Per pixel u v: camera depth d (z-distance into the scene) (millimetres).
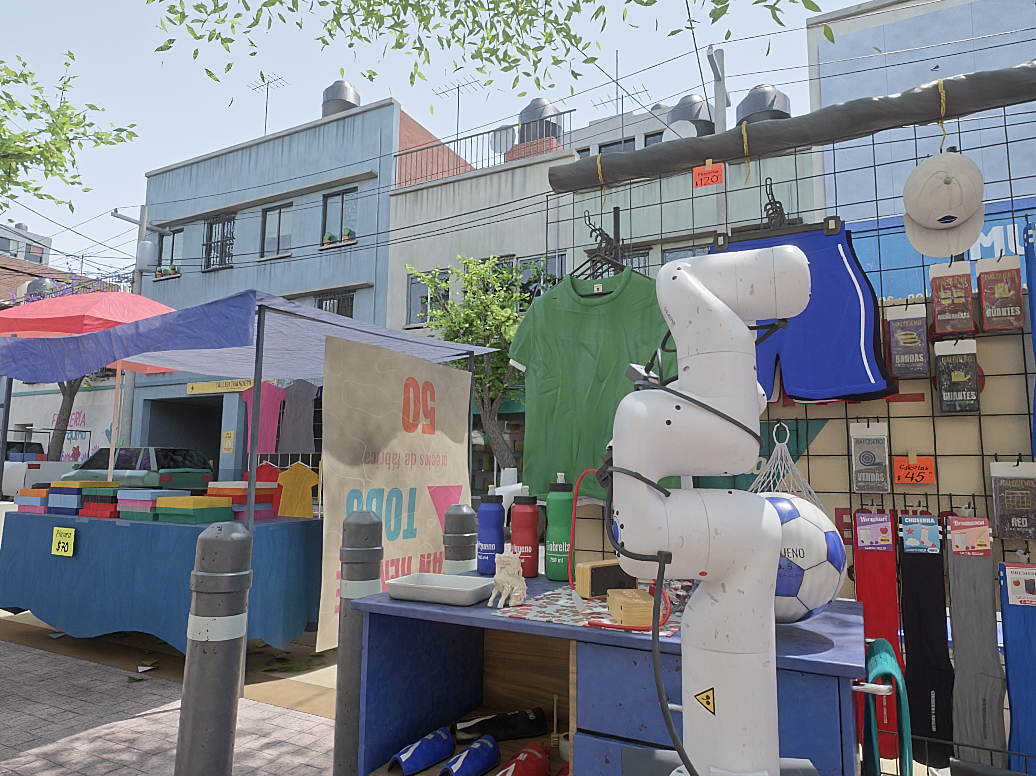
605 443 1932
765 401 1090
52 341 3785
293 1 3468
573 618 1211
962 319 1644
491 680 1758
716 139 2045
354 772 1903
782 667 990
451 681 1631
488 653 1770
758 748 651
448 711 1614
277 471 5558
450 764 1304
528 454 2037
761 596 669
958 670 1563
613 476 734
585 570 1395
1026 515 1543
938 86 1782
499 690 1744
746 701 654
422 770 1360
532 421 2043
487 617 1226
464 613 1256
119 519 3620
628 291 1947
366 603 1353
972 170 1641
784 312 775
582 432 1959
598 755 1105
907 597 1625
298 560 3605
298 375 4821
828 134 1910
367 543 1983
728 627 664
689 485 1859
